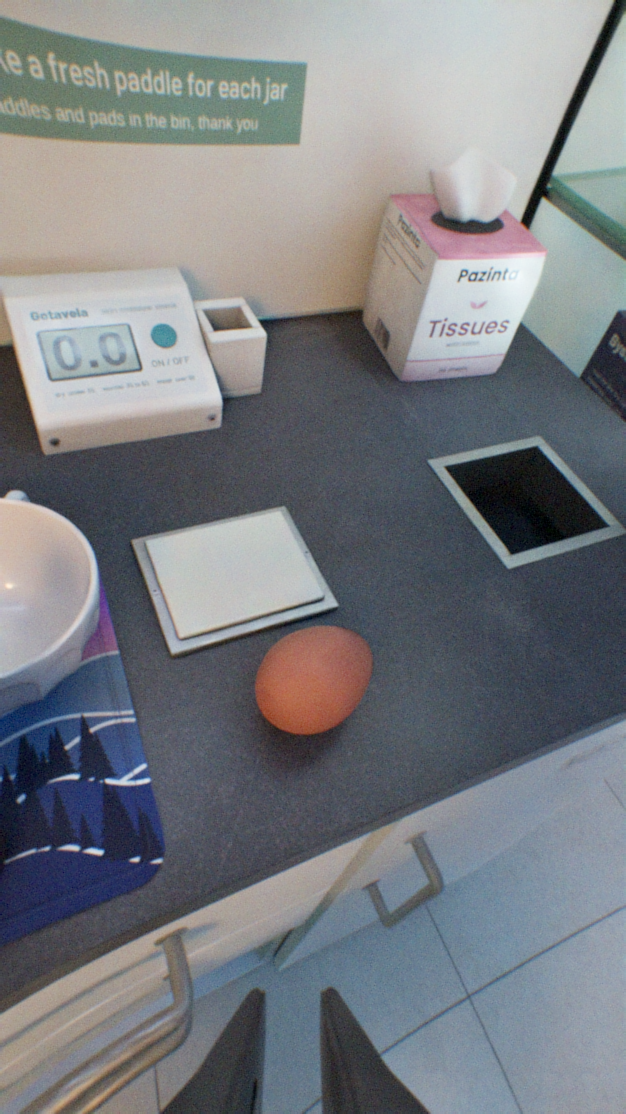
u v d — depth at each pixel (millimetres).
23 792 336
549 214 728
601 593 489
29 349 482
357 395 601
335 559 471
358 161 576
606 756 602
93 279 519
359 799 362
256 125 520
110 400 492
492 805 537
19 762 346
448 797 400
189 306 532
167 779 354
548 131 636
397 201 582
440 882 471
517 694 421
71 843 325
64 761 349
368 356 644
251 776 361
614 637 464
